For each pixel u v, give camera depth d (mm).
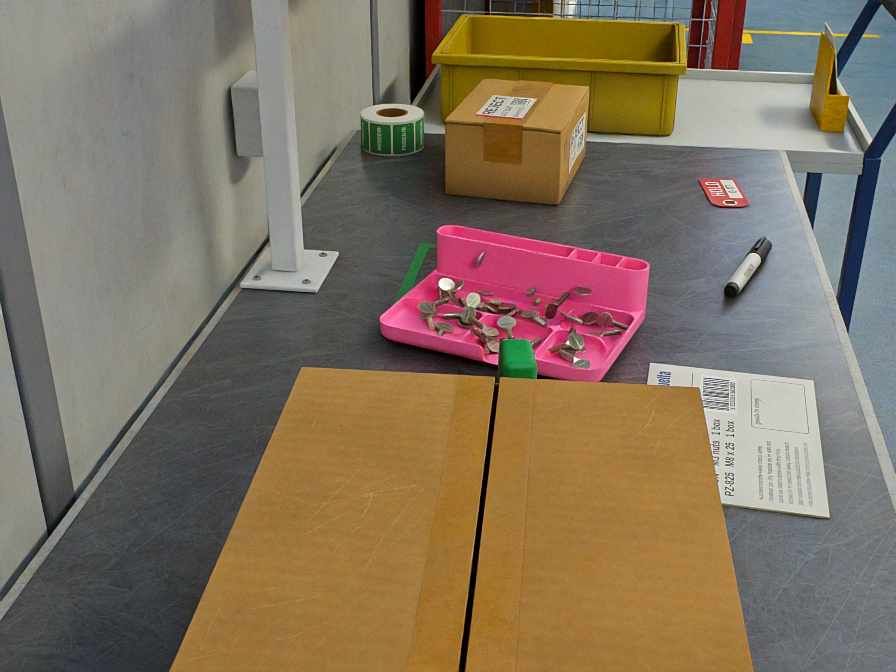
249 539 586
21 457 841
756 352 1084
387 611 538
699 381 1032
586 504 613
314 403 706
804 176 3982
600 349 1060
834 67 1807
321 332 1120
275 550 578
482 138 1409
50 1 834
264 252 1279
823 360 1070
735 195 1449
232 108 1246
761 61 5389
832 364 1064
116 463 919
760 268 1255
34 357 841
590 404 705
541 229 1354
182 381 1035
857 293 3147
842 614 761
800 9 6414
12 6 783
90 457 956
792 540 831
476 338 1086
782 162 1576
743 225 1366
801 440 945
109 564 807
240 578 559
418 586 554
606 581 557
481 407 701
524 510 608
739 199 1437
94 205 930
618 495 620
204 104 1161
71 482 916
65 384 902
